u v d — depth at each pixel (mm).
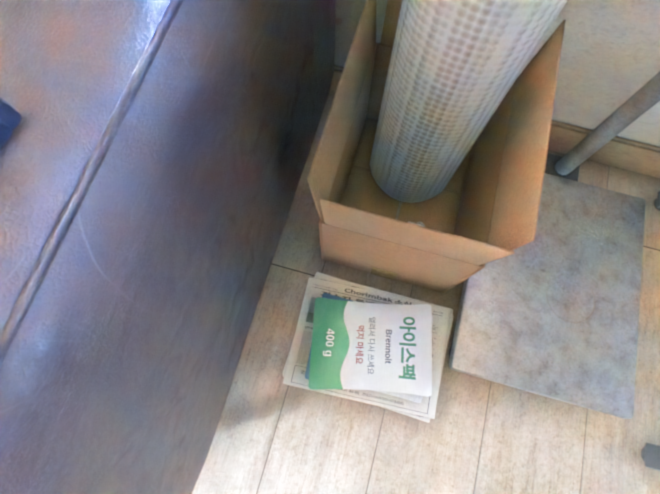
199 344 395
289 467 675
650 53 605
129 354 262
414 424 701
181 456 430
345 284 716
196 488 662
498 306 686
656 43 588
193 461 482
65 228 199
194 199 298
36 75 204
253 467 673
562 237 726
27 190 192
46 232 195
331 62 673
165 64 238
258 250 530
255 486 665
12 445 189
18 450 192
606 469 691
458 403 713
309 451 683
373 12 587
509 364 660
